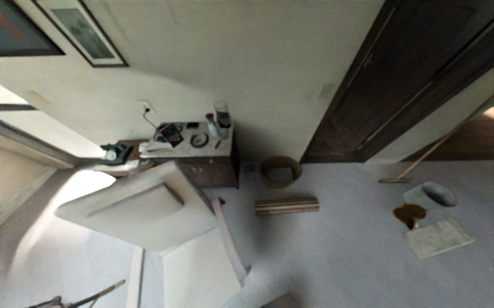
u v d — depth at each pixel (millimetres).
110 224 569
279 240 1327
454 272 1160
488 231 1341
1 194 1478
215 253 936
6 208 1499
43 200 1623
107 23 669
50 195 1661
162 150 983
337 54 790
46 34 700
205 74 875
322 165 1855
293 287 1122
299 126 1276
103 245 1329
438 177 1712
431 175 1731
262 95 1004
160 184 603
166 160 1039
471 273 1154
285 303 948
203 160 1045
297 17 658
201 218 919
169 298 802
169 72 862
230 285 827
